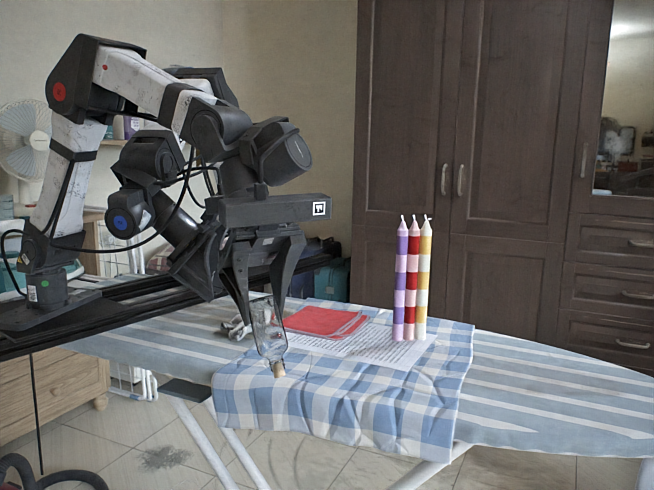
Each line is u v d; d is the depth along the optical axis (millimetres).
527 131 2306
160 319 994
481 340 919
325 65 3323
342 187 3413
